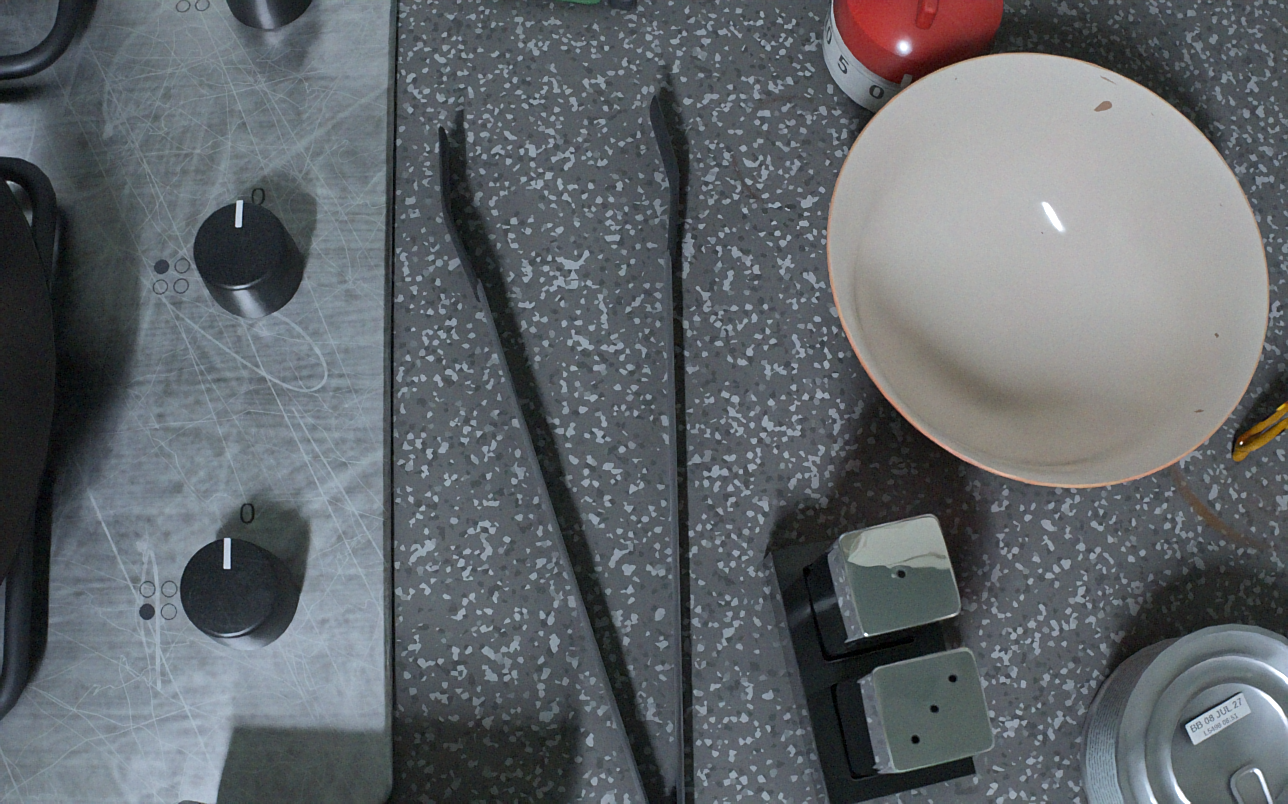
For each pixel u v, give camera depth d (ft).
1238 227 1.486
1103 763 1.490
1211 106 1.797
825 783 1.469
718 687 1.579
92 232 1.690
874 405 1.673
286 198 1.707
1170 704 1.469
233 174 1.714
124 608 1.566
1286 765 1.451
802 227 1.732
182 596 1.482
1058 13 1.827
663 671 1.583
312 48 1.764
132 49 1.760
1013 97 1.558
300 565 1.585
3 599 1.564
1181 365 1.541
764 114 1.773
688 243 1.723
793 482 1.645
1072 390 1.628
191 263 1.681
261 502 1.604
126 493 1.603
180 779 1.516
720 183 1.745
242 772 1.520
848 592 1.323
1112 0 1.836
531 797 1.541
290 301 1.671
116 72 1.751
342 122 1.736
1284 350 1.705
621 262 1.714
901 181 1.605
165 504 1.600
